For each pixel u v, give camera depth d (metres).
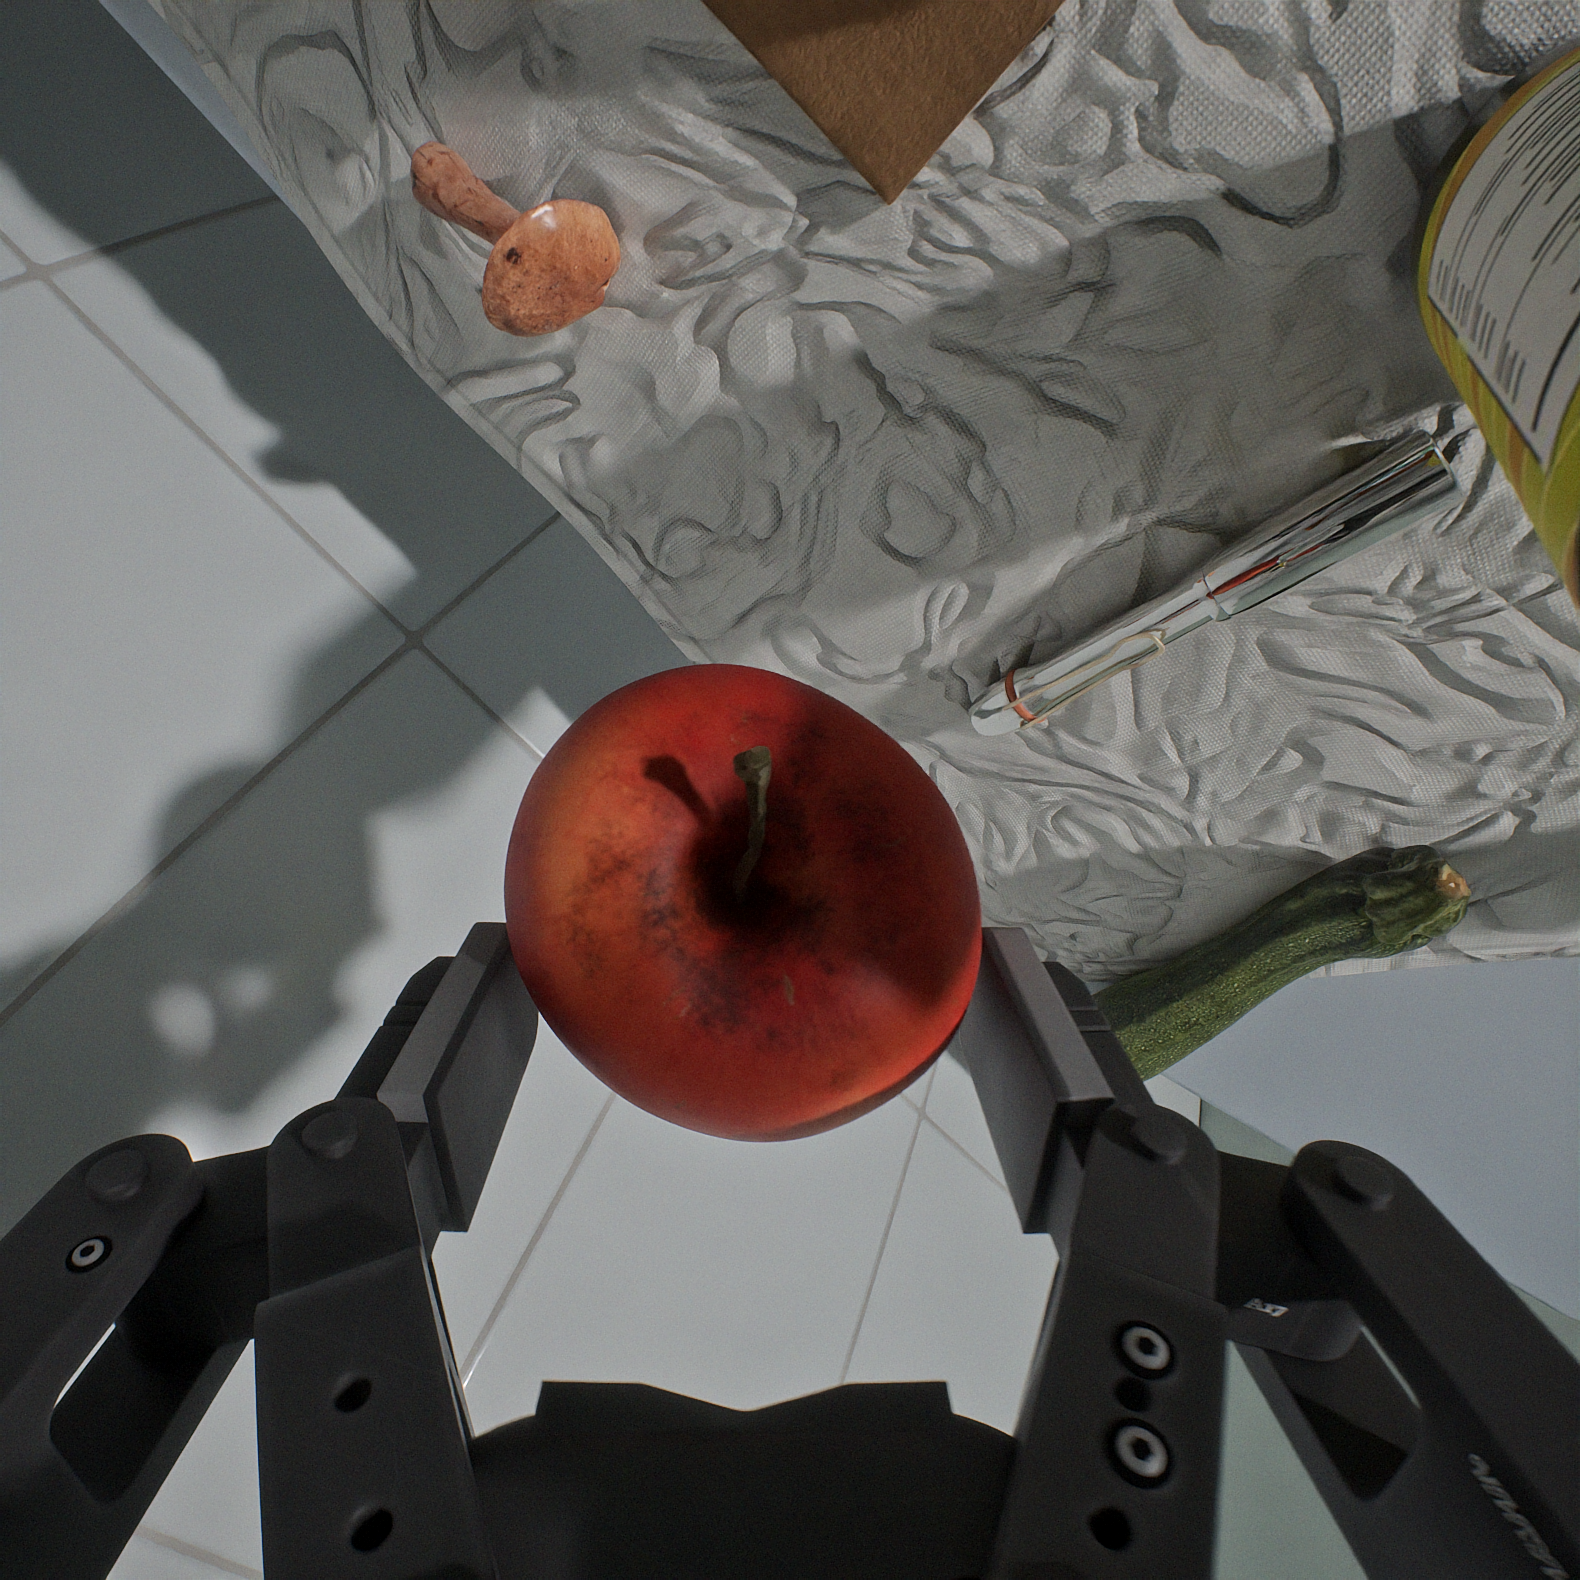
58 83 0.305
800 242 0.186
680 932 0.092
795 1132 0.097
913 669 0.261
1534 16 0.114
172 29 0.200
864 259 0.183
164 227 0.323
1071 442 0.194
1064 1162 0.086
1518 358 0.086
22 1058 0.227
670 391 0.225
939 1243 0.475
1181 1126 0.080
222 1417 0.233
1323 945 0.237
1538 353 0.081
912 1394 0.058
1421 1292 0.062
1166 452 0.187
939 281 0.180
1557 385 0.076
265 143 0.215
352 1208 0.069
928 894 0.096
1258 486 0.184
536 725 0.386
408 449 0.379
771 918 0.099
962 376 0.193
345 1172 0.072
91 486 0.281
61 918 0.244
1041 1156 0.088
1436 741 0.208
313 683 0.320
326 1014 0.290
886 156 0.163
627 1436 0.054
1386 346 0.155
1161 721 0.239
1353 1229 0.068
